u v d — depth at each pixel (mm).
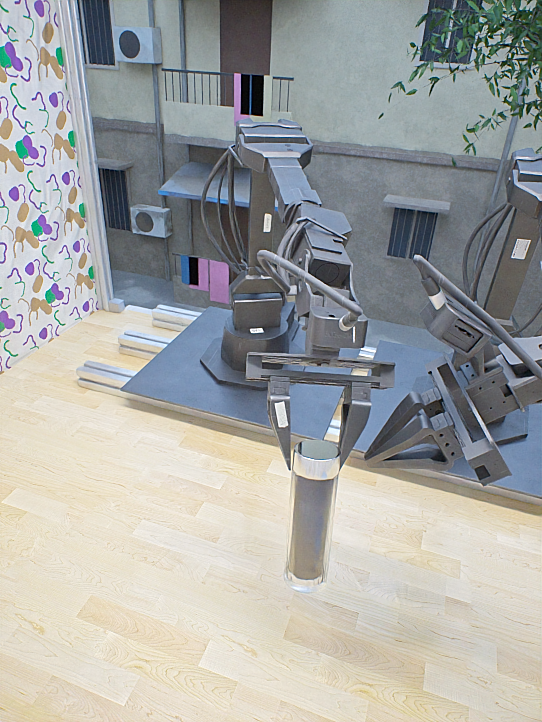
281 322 1017
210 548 712
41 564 679
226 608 638
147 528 736
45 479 808
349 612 641
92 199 1161
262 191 848
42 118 1011
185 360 1037
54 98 1029
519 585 685
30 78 964
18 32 918
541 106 4721
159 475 826
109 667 573
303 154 720
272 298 971
